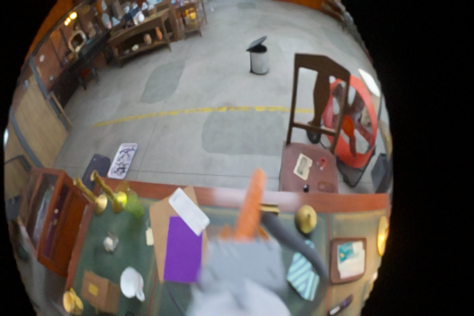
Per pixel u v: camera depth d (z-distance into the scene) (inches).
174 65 120.84
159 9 126.83
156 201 29.78
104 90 142.64
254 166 63.34
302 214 20.36
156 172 74.53
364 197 18.78
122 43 152.94
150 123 92.72
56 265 31.10
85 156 98.69
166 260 24.10
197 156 72.68
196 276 22.04
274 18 135.19
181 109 91.03
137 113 101.92
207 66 107.31
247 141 69.60
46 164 103.15
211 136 75.94
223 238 10.05
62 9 89.42
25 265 70.50
